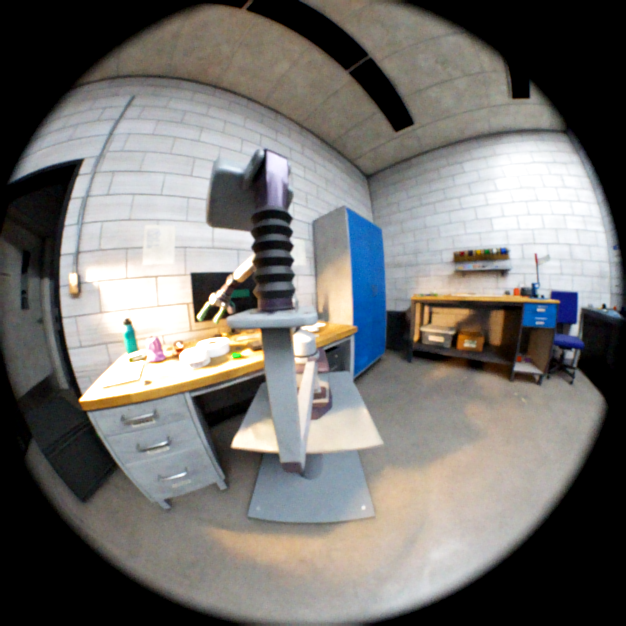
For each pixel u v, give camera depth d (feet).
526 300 2.425
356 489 1.698
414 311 5.729
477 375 3.847
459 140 3.728
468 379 3.833
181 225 2.881
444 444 2.063
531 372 2.181
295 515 1.345
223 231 3.533
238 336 3.383
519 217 2.929
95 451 0.978
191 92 1.975
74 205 1.127
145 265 2.480
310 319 0.307
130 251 2.236
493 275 4.427
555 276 2.004
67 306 1.343
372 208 8.716
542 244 2.314
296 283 5.104
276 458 2.458
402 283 8.047
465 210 4.857
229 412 3.735
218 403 3.558
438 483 1.350
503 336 4.019
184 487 1.260
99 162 1.230
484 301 3.648
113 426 0.875
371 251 5.395
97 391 0.888
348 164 7.110
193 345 2.748
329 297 5.251
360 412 1.722
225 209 0.441
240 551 0.700
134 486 1.083
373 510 1.274
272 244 0.337
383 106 3.318
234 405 3.837
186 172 2.716
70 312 1.397
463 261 5.451
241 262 3.904
